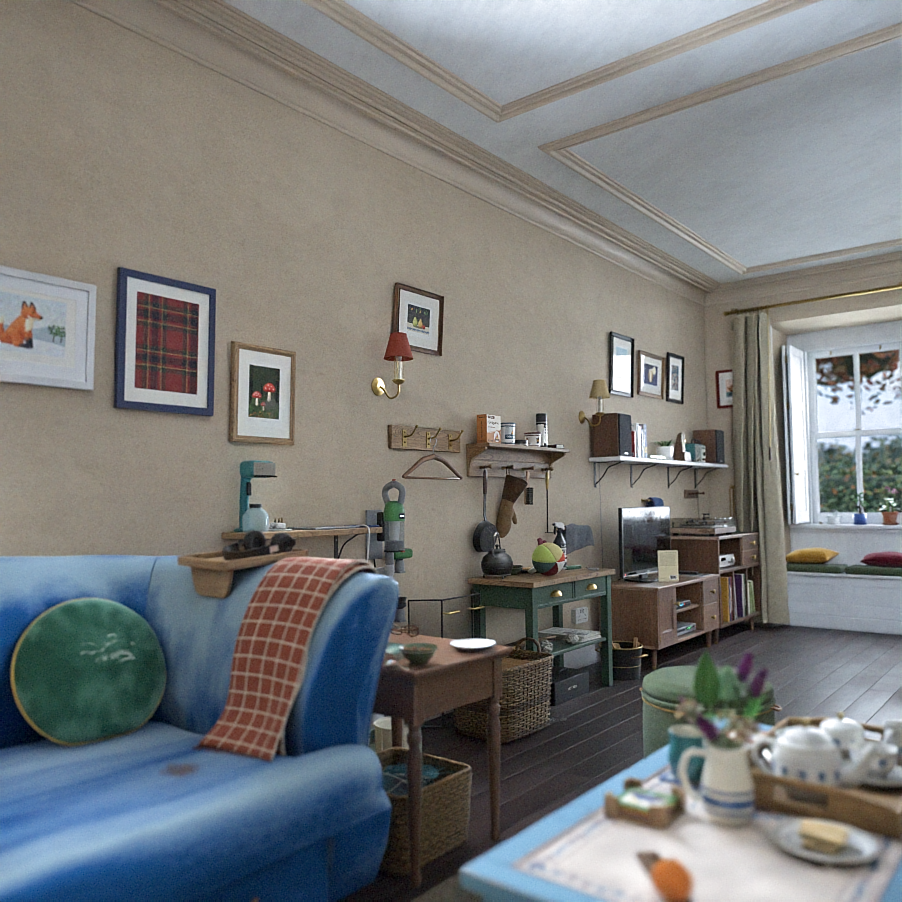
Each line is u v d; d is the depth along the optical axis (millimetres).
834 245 5491
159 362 2733
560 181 4330
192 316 2837
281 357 3141
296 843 1746
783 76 3238
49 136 2490
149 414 2713
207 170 2941
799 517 6489
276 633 2028
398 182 3773
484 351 4254
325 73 3182
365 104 3413
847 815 1401
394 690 2188
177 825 1544
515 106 3467
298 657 1958
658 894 1175
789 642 5611
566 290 4967
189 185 2878
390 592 2092
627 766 3059
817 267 5998
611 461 5055
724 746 1485
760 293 6478
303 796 1767
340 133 3487
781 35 2980
